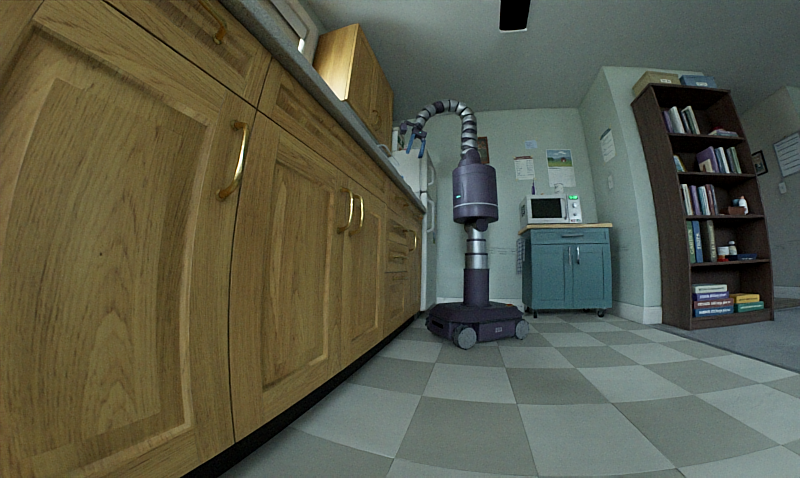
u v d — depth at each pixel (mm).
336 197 695
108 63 169
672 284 1233
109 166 190
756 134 1506
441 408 646
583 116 2216
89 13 133
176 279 275
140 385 204
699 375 569
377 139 1793
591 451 390
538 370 874
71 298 151
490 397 698
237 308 365
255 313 402
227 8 304
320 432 508
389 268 1141
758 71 1094
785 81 1021
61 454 105
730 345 714
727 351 669
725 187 1242
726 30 938
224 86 334
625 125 1575
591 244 1748
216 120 325
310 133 570
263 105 417
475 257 1437
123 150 203
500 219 2393
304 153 550
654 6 1026
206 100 303
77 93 146
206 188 317
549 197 1924
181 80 260
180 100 264
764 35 804
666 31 1166
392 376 872
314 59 1458
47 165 131
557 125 2352
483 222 1469
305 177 564
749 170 1027
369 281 916
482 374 880
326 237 656
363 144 841
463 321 1202
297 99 519
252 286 400
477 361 1021
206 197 318
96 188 178
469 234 1509
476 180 1428
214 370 308
